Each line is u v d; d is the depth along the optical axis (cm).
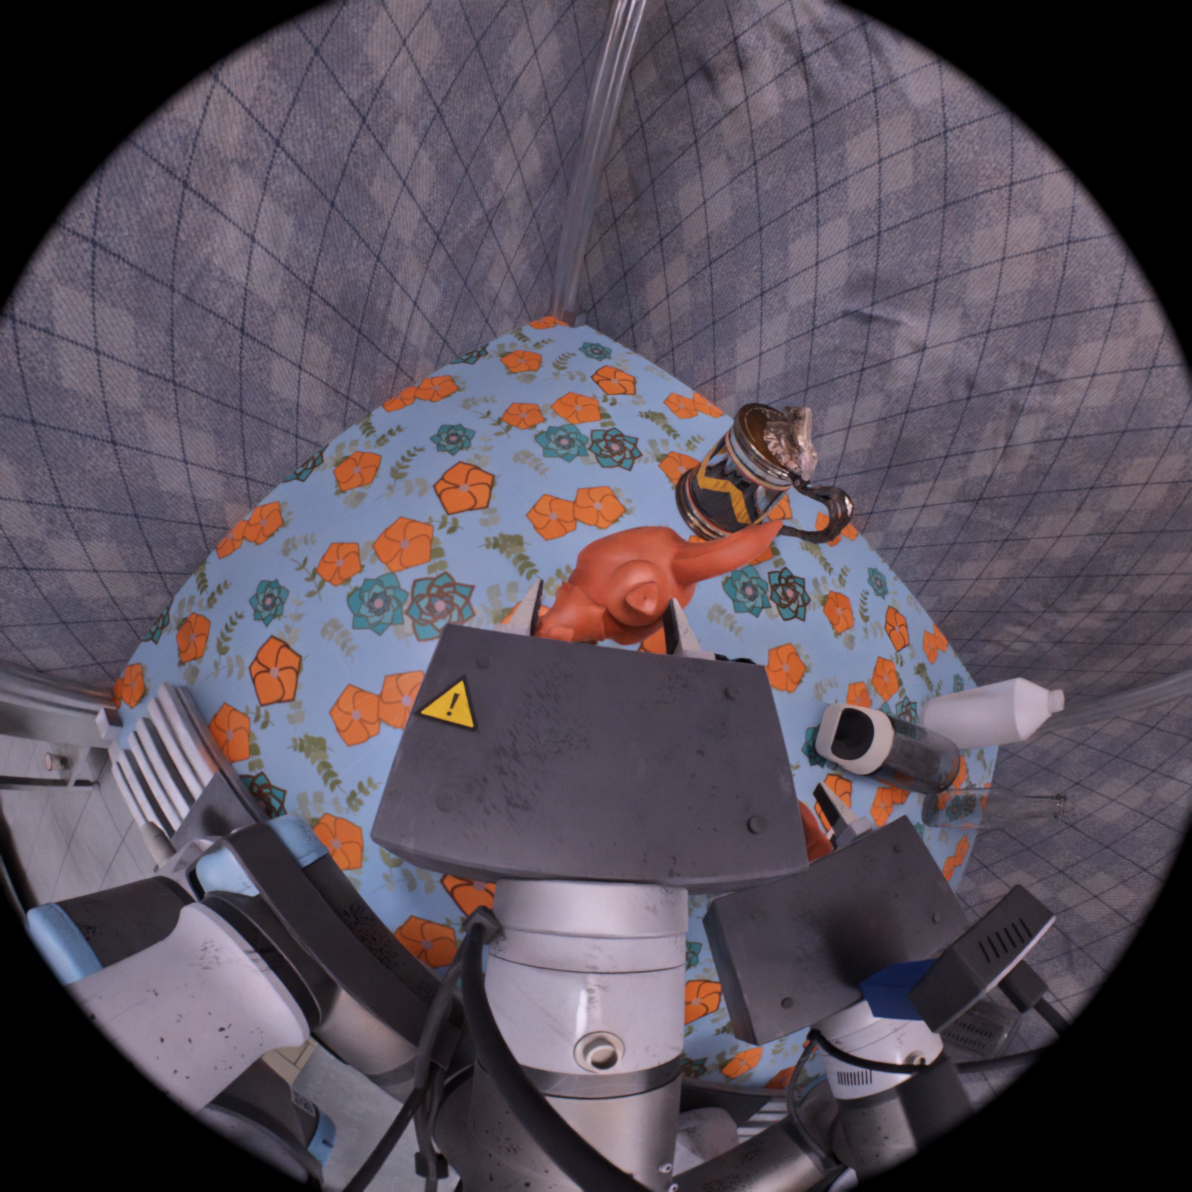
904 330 25.5
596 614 20.9
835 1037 7.3
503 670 13.7
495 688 13.1
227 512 31.0
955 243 14.0
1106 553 16.7
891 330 26.7
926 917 10.1
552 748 11.7
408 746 10.9
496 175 24.8
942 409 28.2
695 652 17.5
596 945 7.1
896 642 44.3
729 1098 15.4
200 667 27.5
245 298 17.4
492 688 13.1
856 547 48.5
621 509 42.3
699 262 35.5
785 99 11.8
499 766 11.0
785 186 21.2
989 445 25.8
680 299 41.7
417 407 42.8
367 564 35.1
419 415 42.4
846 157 14.3
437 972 22.6
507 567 37.7
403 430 41.2
